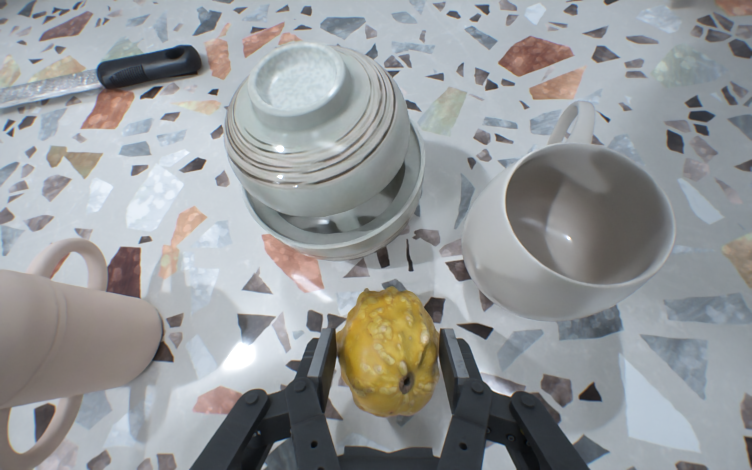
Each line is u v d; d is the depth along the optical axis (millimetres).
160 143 305
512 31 317
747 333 197
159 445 205
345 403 204
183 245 260
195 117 314
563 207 218
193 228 265
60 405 185
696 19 300
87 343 174
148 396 217
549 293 144
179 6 388
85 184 294
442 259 234
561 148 160
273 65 139
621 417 187
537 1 330
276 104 134
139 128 315
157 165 295
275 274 242
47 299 159
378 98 139
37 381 155
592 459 181
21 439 214
